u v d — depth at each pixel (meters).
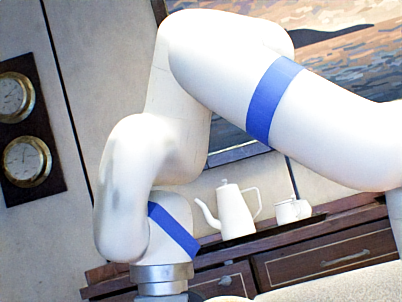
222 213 2.858
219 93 0.834
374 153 0.758
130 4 3.155
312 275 2.589
